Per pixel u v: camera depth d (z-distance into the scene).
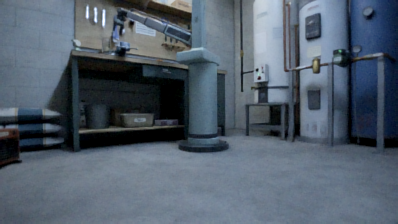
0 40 1.909
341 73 2.010
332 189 0.881
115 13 2.530
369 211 0.679
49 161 1.419
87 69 2.313
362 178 1.009
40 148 1.855
